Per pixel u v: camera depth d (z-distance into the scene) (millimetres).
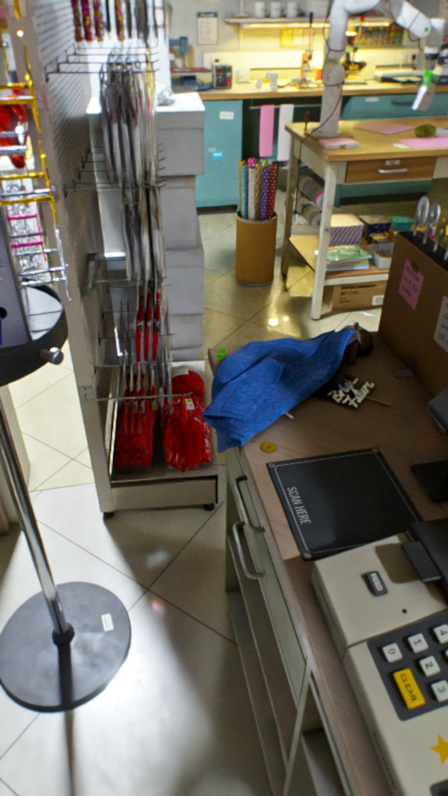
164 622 1672
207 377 2701
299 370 1134
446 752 535
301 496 873
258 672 1474
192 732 1428
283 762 1304
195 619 1681
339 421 1025
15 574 1806
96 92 2093
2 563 1839
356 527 824
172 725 1441
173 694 1503
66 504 2046
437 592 655
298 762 1006
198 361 2488
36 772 1355
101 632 1616
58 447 2295
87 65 4271
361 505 858
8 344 928
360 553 717
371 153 2620
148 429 1996
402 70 4395
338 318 3173
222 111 4070
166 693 1505
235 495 1285
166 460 1920
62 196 1329
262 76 4540
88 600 1702
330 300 3236
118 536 1929
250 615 1315
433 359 1062
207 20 4252
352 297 3217
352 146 2673
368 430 1004
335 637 671
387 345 1238
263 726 1367
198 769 1361
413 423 1020
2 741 1410
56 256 1407
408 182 4682
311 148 2774
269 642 1262
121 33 1162
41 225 3190
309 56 4153
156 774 1352
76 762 1372
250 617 1311
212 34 4312
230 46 4388
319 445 972
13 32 1123
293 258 3854
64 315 1011
